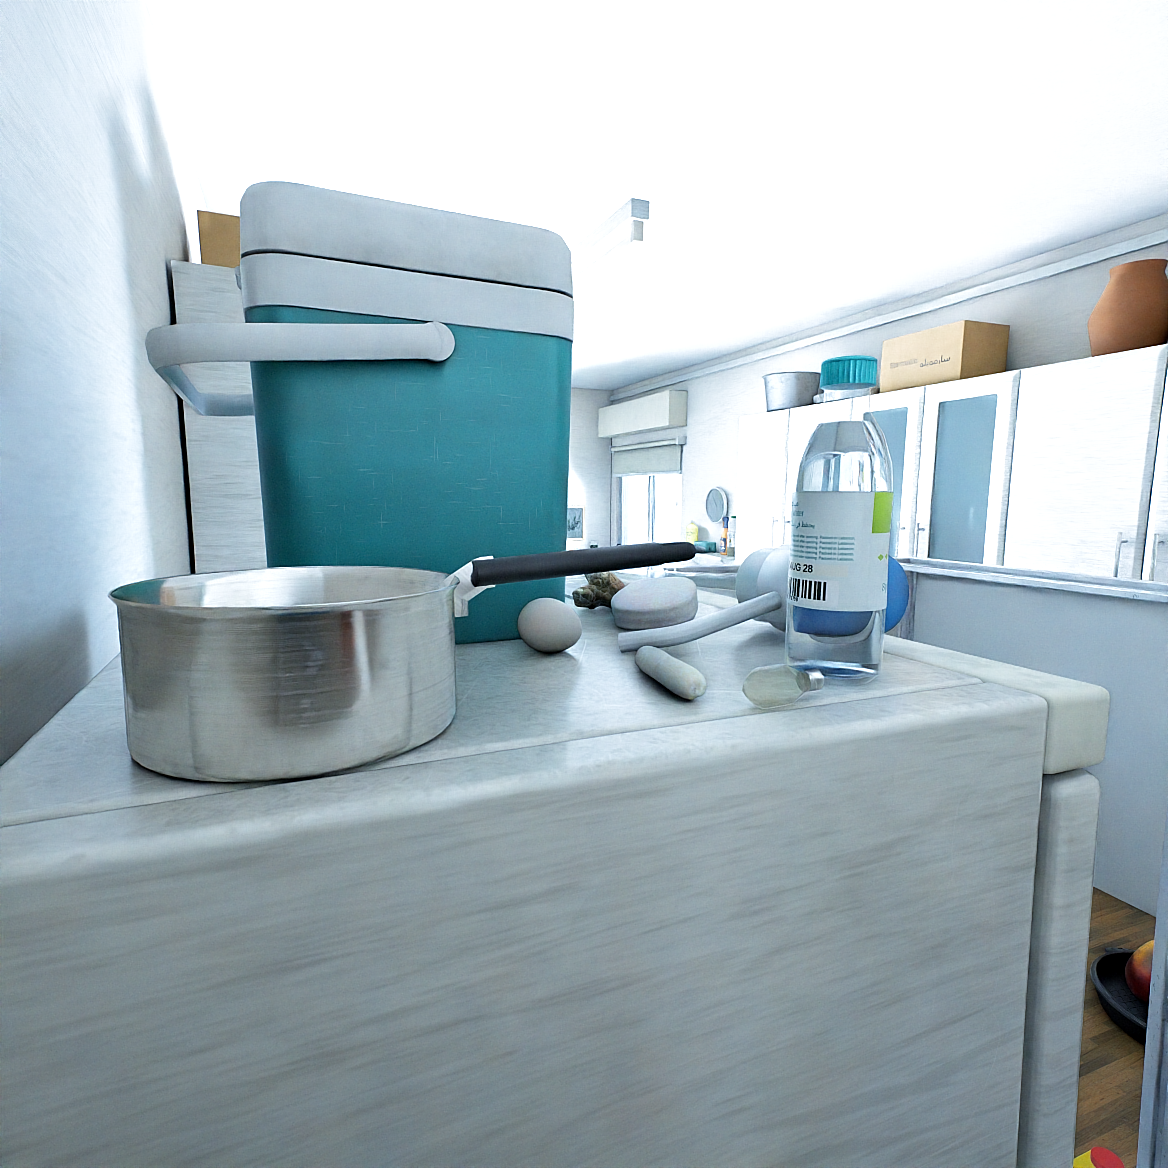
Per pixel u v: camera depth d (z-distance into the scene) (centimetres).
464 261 53.8
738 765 35.5
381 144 197.7
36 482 61.5
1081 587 160.2
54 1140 25.4
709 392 507.6
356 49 156.6
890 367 319.0
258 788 30.0
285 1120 28.5
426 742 35.4
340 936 28.5
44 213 68.8
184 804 28.5
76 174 81.3
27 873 24.2
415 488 54.6
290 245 48.9
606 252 253.9
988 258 290.8
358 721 31.5
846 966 40.2
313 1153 29.1
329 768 31.1
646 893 34.2
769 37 151.3
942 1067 44.5
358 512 53.1
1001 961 45.6
